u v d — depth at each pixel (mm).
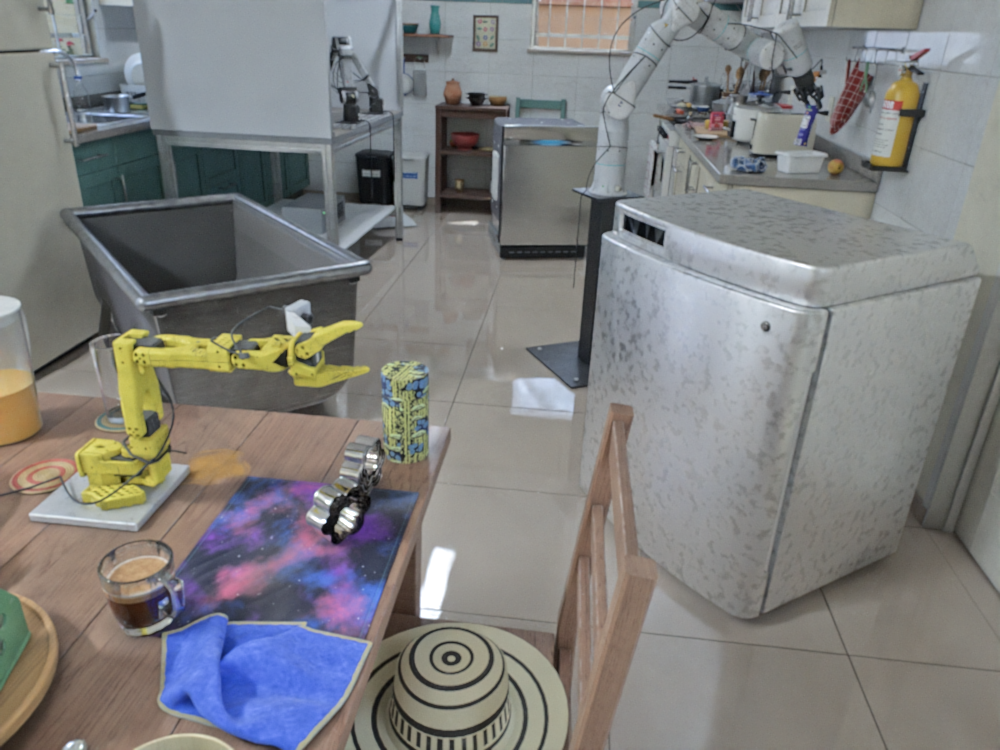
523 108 6115
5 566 984
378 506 1130
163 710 785
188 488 1160
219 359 991
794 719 1722
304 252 2968
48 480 1133
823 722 1717
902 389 1894
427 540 2274
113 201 3821
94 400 1413
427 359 3503
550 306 4228
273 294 2473
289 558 1014
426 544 2257
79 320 3417
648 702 1752
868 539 2113
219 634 860
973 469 2300
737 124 3872
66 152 3242
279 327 2533
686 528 2021
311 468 1224
